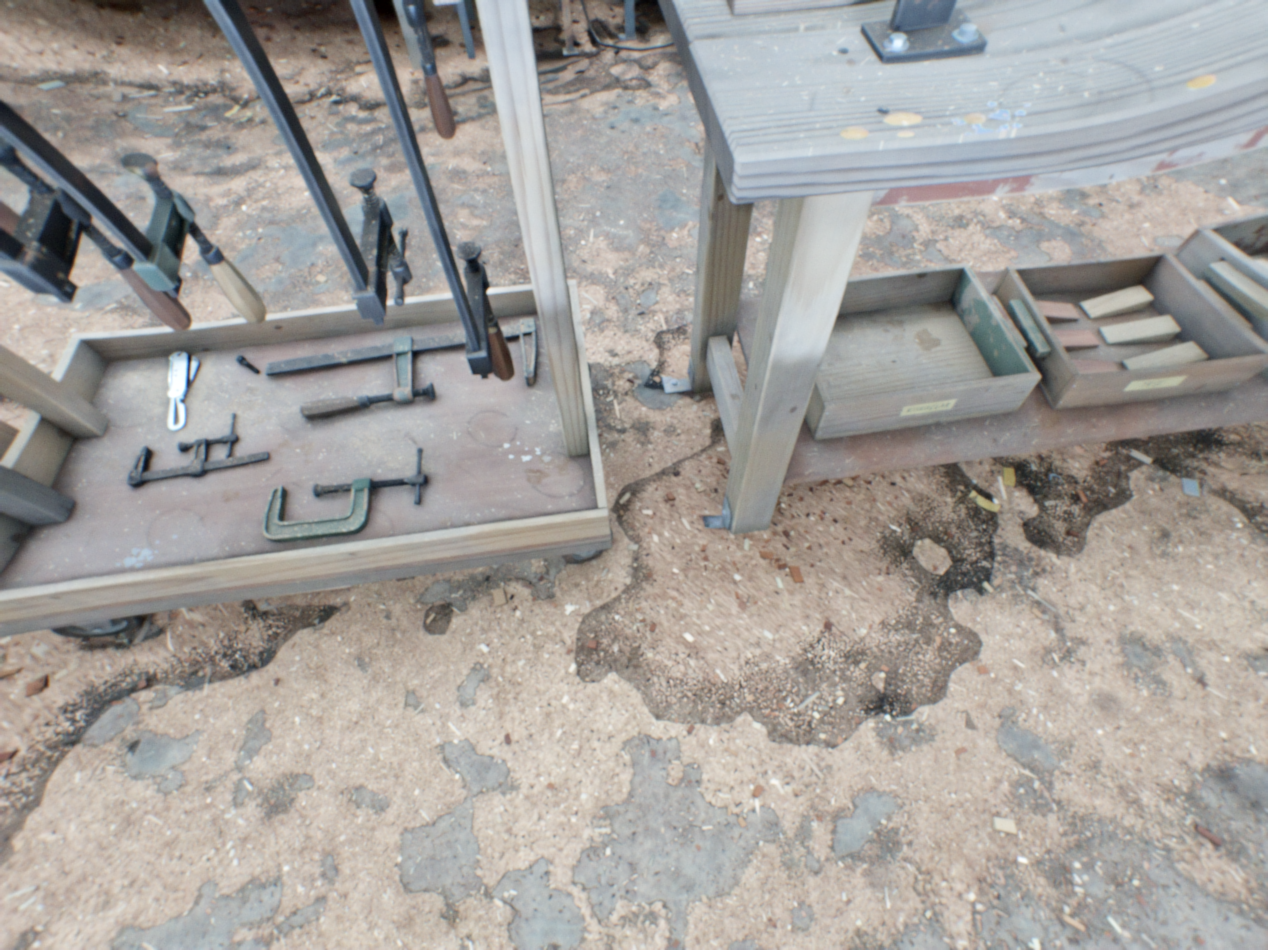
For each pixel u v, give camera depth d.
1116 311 1.217
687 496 1.239
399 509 1.045
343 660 1.098
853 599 1.130
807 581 1.145
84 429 1.112
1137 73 0.529
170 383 1.183
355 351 1.208
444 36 2.278
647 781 0.991
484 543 0.980
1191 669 1.069
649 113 1.989
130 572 0.992
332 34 2.274
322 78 2.131
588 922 0.895
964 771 0.990
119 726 1.047
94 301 1.576
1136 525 1.210
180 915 0.917
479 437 1.119
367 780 0.997
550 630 1.119
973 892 0.907
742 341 1.218
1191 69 0.523
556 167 1.844
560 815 0.968
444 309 1.239
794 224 0.654
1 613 0.940
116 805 0.990
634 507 1.241
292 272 1.625
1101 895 0.911
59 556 1.010
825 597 1.134
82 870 0.955
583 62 2.168
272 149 1.922
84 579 0.922
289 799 0.983
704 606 1.123
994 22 0.588
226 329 1.201
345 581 1.015
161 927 0.914
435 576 1.177
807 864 0.928
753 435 0.936
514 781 0.994
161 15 2.265
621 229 1.693
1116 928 0.895
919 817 0.957
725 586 1.138
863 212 0.638
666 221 1.707
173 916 0.918
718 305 1.188
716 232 1.055
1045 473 1.274
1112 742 1.009
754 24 0.600
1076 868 0.924
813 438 1.092
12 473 0.980
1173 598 1.133
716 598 1.129
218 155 1.906
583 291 1.571
